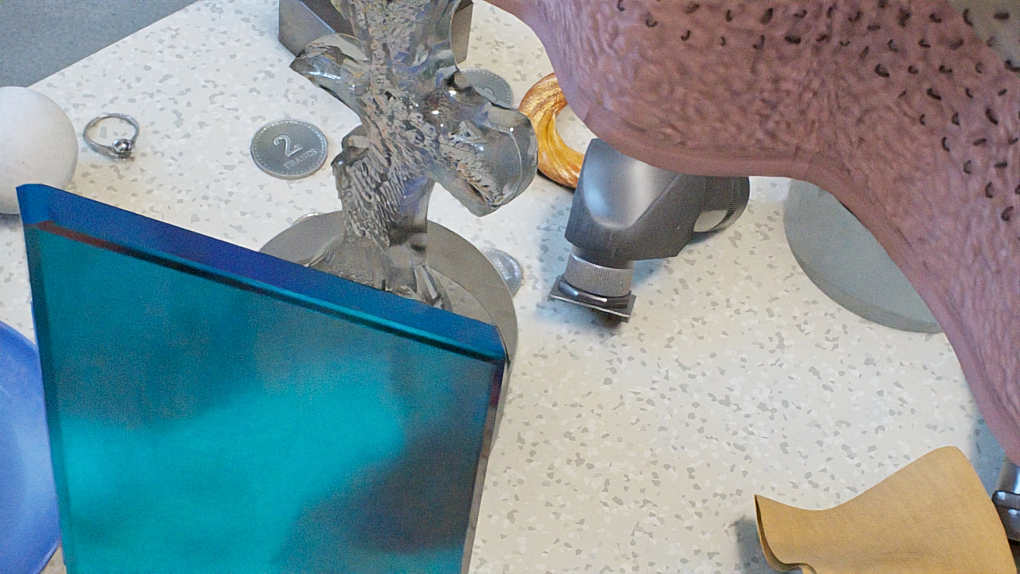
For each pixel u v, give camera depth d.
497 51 0.796
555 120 0.769
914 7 0.301
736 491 0.689
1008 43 0.284
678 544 0.674
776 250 0.751
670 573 0.668
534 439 0.693
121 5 1.969
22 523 0.644
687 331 0.726
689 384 0.712
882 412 0.714
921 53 0.302
